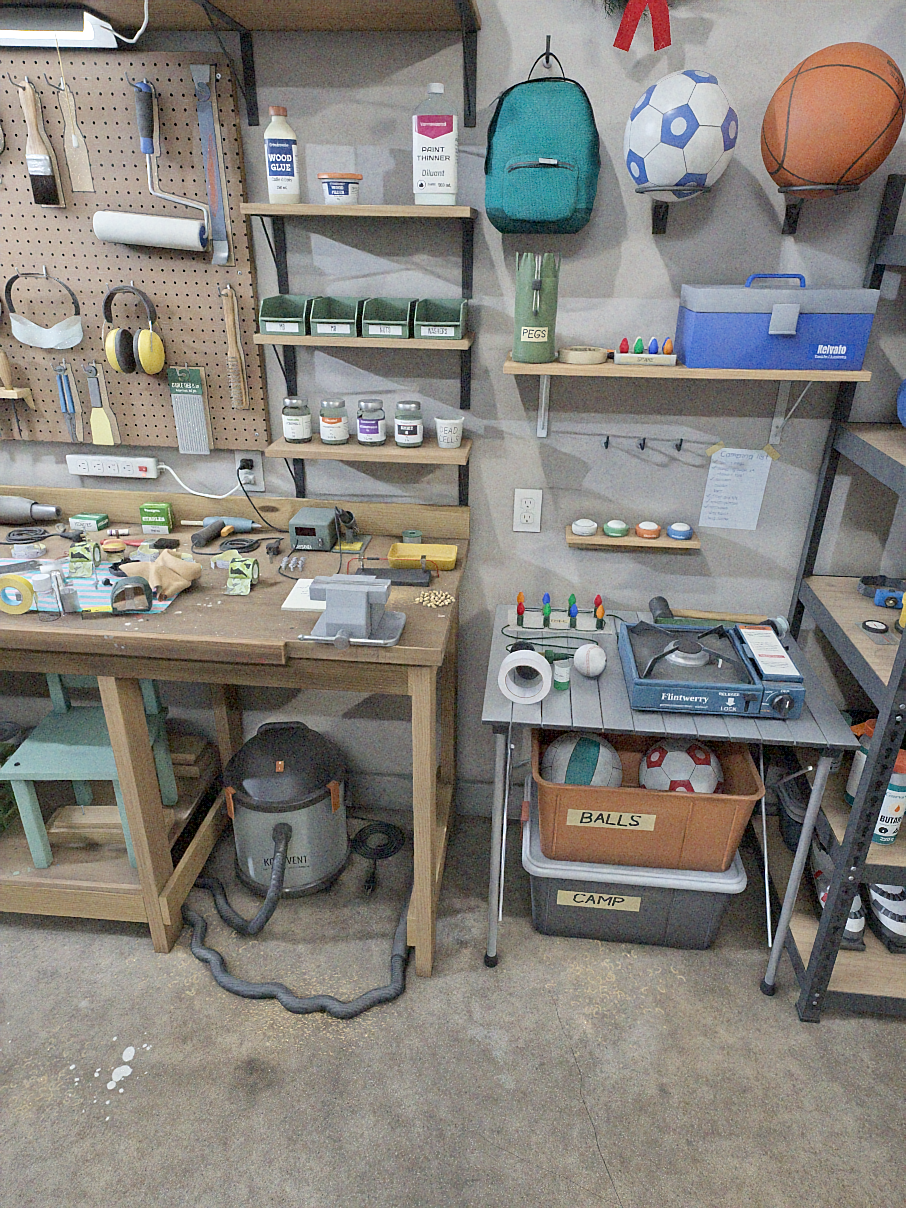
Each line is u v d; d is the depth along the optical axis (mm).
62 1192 1480
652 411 1866
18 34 1536
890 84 1365
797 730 1566
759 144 1620
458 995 1853
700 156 1435
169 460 2044
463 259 1762
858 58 1362
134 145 1697
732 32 1548
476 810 2414
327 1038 1752
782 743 1538
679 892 1879
